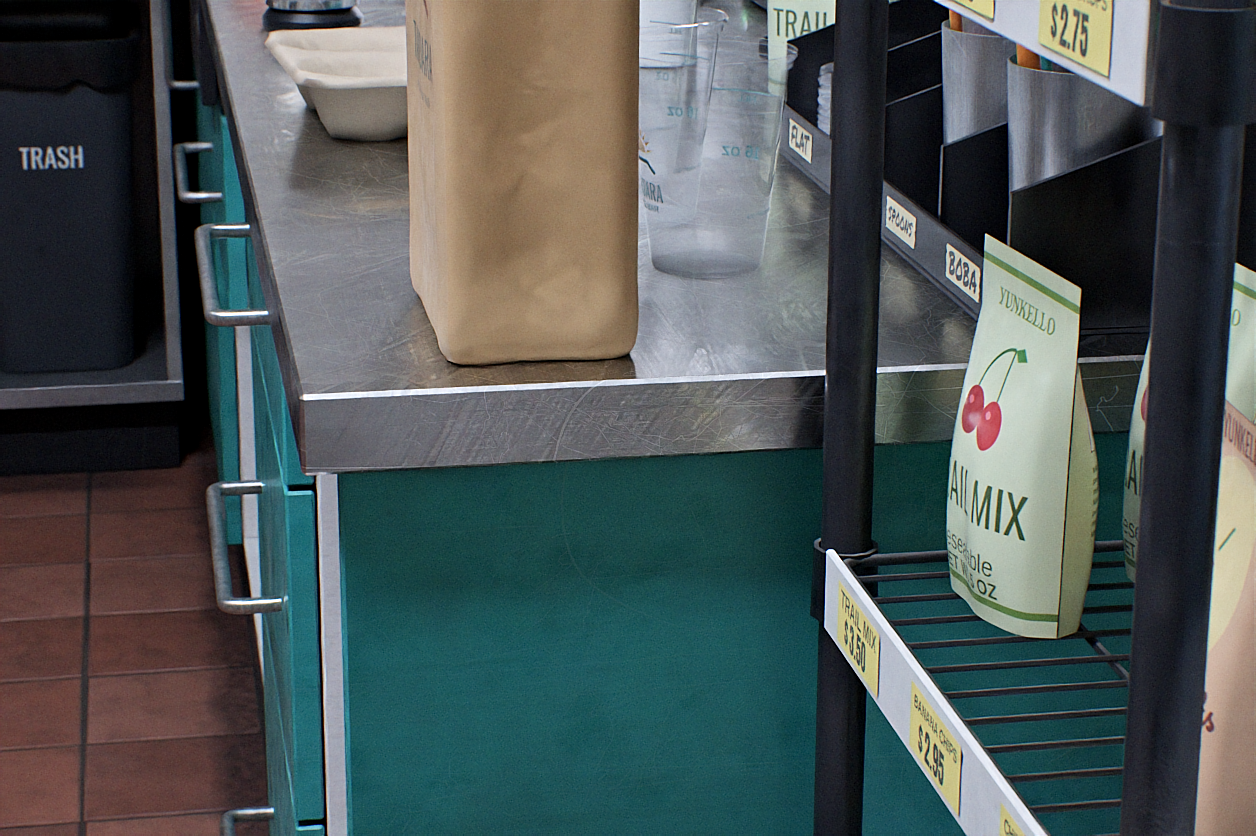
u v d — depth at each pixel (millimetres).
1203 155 834
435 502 1303
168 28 3691
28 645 3421
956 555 1238
